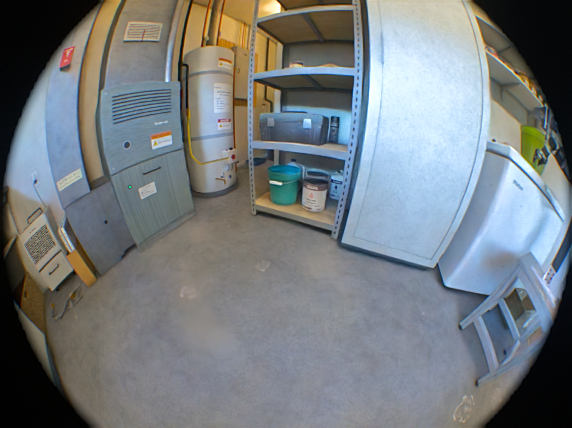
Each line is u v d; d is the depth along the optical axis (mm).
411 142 506
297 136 861
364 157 630
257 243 967
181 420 161
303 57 879
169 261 775
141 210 760
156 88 557
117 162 533
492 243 362
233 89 1282
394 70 381
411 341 431
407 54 307
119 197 599
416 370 314
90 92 318
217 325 527
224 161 1403
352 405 268
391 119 502
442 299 565
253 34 548
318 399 305
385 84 435
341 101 976
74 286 375
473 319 317
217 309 589
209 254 860
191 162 1336
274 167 1193
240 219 1179
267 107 2574
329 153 789
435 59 249
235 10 821
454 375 203
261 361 427
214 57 846
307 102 1081
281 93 1083
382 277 752
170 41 425
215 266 791
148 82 489
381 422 176
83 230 426
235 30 1176
